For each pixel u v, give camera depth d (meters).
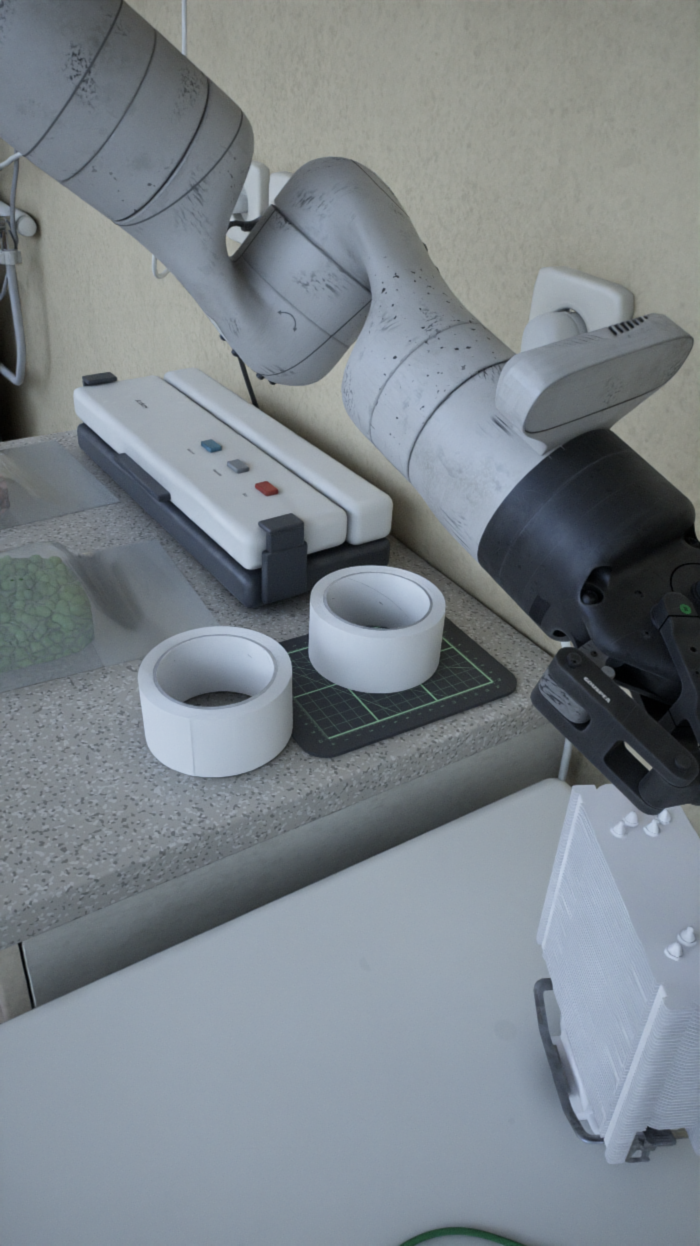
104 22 0.348
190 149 0.376
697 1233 0.431
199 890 0.607
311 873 0.662
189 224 0.394
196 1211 0.428
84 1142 0.451
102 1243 0.415
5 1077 0.475
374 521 0.802
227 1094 0.474
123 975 0.528
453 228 0.727
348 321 0.446
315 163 0.432
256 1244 0.418
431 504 0.399
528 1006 0.524
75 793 0.599
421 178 0.743
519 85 0.635
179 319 1.209
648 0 0.538
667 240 0.568
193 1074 0.481
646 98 0.556
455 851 0.615
